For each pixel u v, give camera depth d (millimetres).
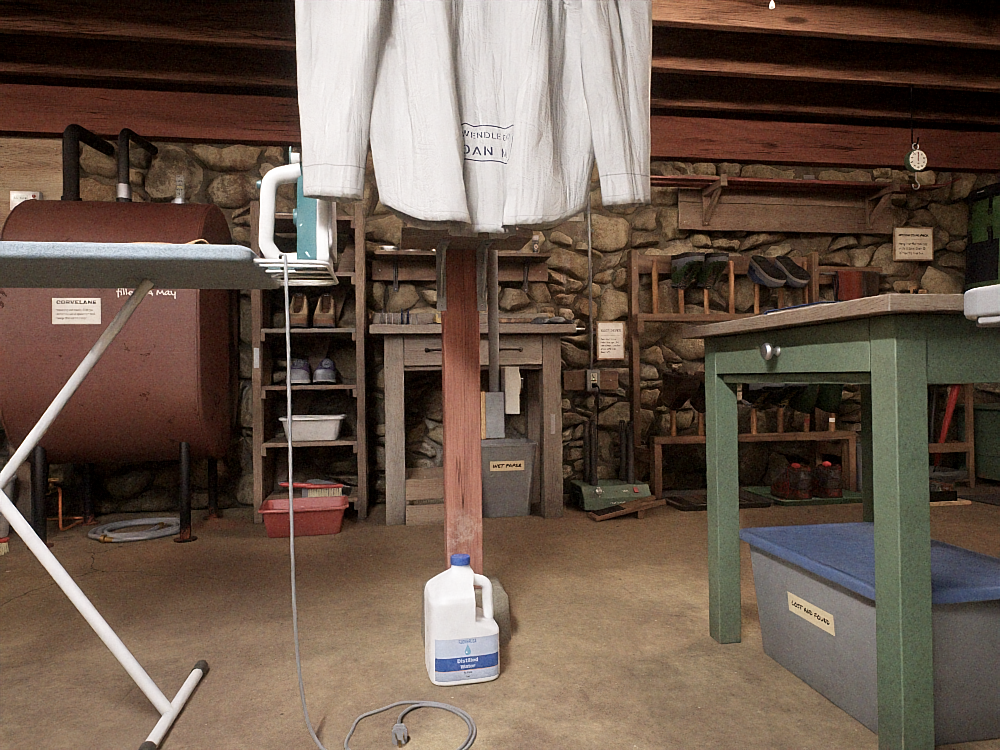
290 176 1346
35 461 2655
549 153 1259
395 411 2990
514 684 1421
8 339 2551
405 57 1241
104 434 2662
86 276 1303
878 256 3993
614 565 2301
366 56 1207
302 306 3222
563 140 1311
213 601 1984
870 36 2891
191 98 3355
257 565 2364
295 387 3089
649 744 1183
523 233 1542
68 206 2726
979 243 3850
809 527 1622
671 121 3749
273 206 1346
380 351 3529
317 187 1236
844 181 3667
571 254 3663
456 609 1415
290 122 3428
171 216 2740
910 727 1040
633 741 1193
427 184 1226
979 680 1168
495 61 1290
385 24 1255
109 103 3295
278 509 2754
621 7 1329
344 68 1220
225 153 3382
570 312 3661
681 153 3756
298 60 1246
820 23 2848
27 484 2995
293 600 1181
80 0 2772
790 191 3815
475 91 1284
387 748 1182
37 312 2567
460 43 1278
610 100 1284
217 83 3257
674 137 3751
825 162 3895
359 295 3138
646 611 1848
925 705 1045
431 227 1311
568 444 3712
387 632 1722
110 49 3165
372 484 3478
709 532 1660
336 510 2809
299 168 1346
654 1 2733
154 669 1520
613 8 1302
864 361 1113
